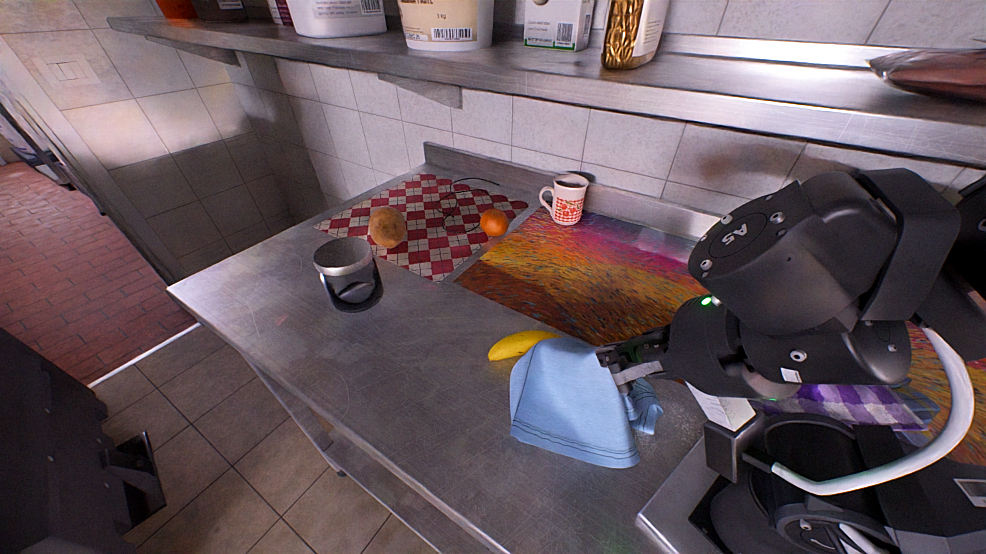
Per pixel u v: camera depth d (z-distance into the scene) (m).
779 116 0.379
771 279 0.157
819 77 0.467
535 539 0.348
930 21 0.467
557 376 0.443
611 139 0.771
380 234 0.685
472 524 0.358
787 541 0.276
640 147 0.748
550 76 0.483
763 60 0.555
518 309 0.592
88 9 1.094
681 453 0.413
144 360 1.591
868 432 0.261
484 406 0.457
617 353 0.304
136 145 1.289
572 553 0.340
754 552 0.308
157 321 1.774
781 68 0.517
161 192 1.395
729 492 0.327
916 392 0.467
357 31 0.773
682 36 0.592
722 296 0.179
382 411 0.450
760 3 0.539
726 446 0.251
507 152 0.933
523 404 0.433
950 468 0.231
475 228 0.786
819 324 0.161
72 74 1.106
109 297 1.904
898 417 0.418
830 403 0.425
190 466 1.246
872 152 0.566
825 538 0.239
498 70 0.517
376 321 0.570
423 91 0.798
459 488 0.382
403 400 0.462
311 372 0.494
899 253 0.139
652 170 0.762
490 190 0.936
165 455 1.274
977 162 0.325
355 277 0.655
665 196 0.778
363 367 0.502
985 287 0.138
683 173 0.732
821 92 0.401
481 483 0.386
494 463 0.403
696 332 0.230
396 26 0.872
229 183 1.582
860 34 0.505
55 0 1.039
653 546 0.344
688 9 0.586
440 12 0.585
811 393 0.436
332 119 1.245
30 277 2.026
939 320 0.149
